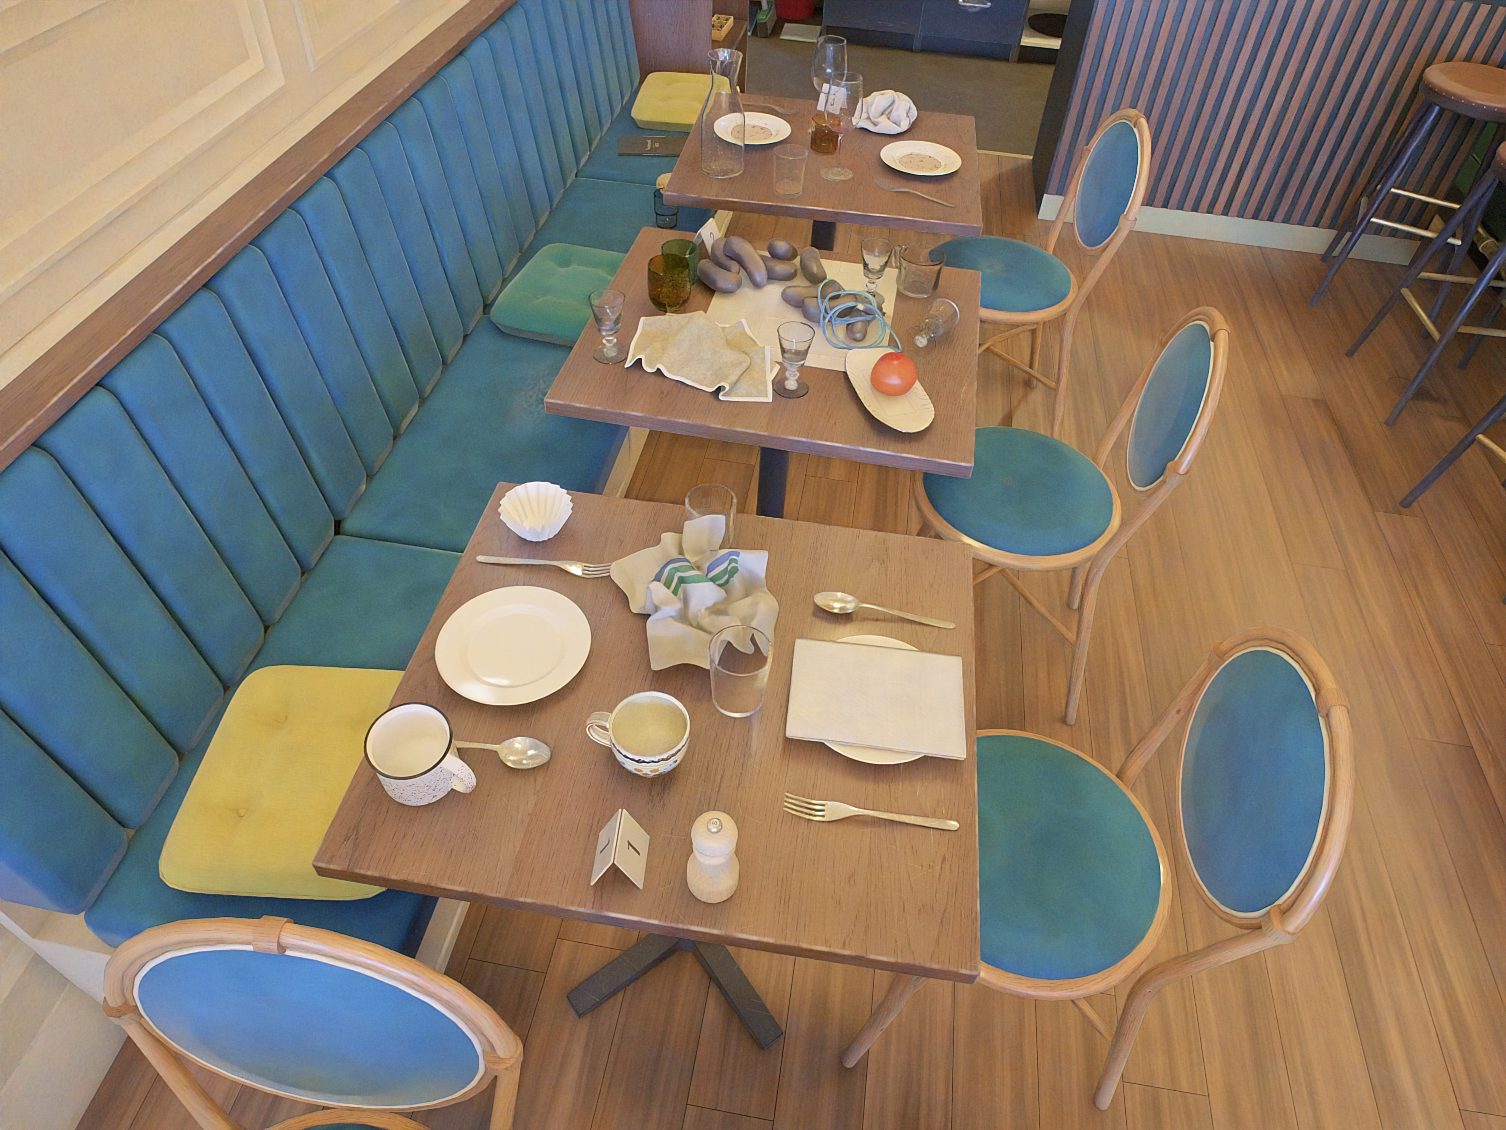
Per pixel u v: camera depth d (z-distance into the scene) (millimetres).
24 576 1128
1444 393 3019
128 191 1314
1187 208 3600
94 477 1199
